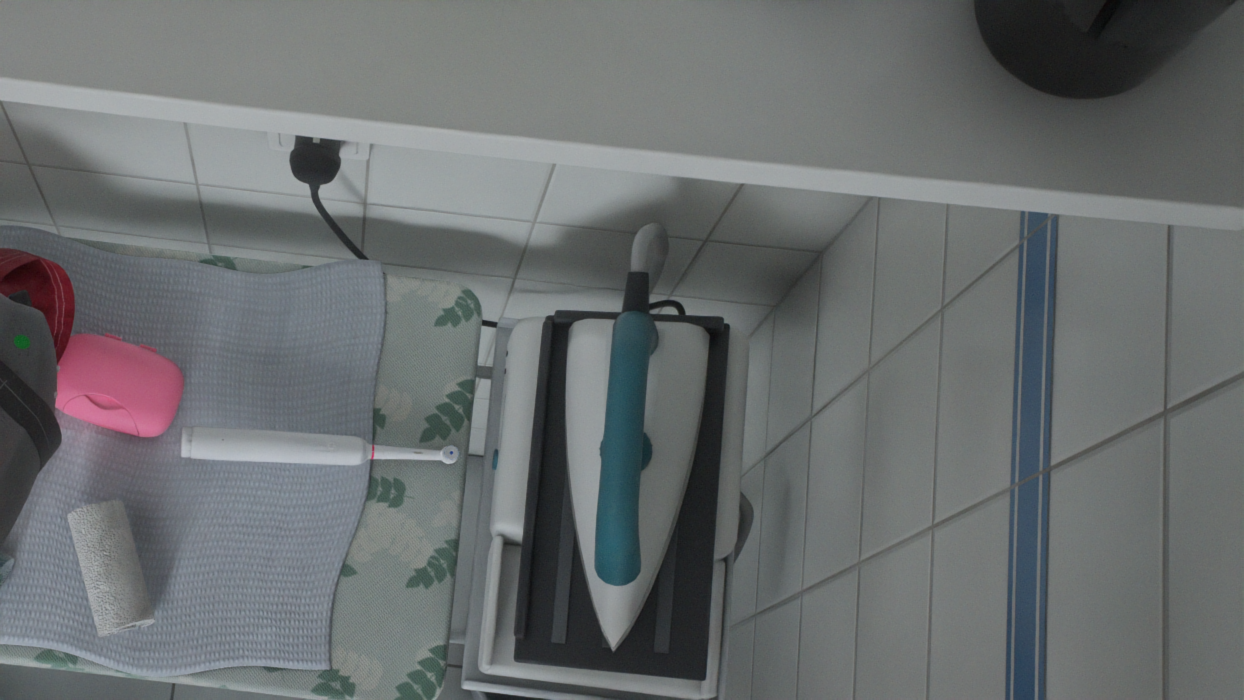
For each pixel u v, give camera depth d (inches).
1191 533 30.11
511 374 55.09
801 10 28.09
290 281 57.47
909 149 27.56
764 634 58.78
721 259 58.81
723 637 55.43
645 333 48.90
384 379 56.79
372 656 54.72
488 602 53.87
